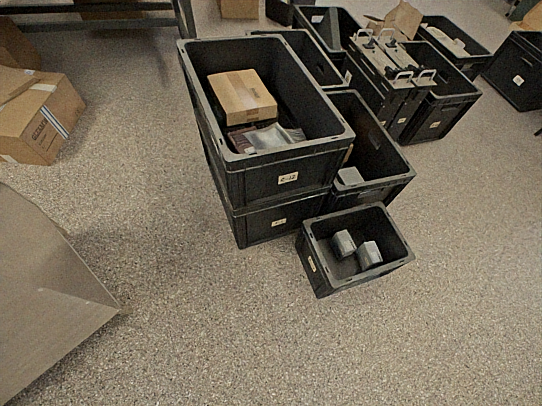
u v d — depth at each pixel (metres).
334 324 0.931
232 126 0.806
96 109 1.246
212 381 0.797
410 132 1.334
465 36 1.555
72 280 0.570
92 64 1.398
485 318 1.027
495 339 0.992
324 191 0.828
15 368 0.526
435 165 1.409
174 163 1.159
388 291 1.020
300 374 0.841
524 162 1.552
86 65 1.387
